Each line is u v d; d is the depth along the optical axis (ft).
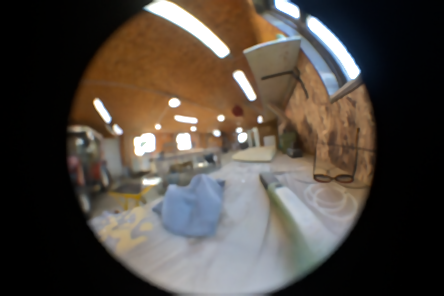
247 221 0.353
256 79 1.364
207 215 0.360
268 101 2.447
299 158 1.146
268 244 0.167
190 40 1.641
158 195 4.842
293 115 1.907
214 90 6.112
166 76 3.320
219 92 6.518
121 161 8.082
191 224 0.322
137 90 3.156
